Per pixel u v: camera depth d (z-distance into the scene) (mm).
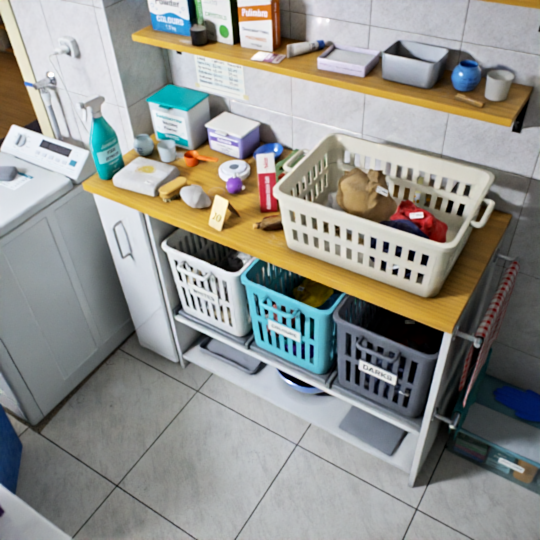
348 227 1391
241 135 1866
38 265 1938
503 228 1612
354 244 1421
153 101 1930
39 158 2028
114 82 1919
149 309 2179
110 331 2390
